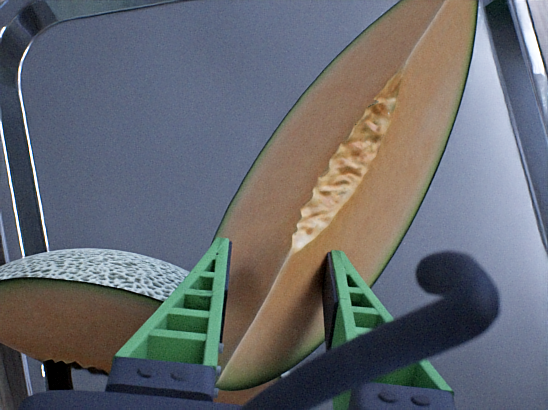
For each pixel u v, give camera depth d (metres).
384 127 0.340
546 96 0.498
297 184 0.341
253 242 0.340
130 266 0.435
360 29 0.516
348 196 0.335
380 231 0.358
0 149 0.473
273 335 0.324
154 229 0.488
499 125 0.511
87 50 0.503
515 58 0.507
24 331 0.445
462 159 0.506
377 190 0.348
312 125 0.361
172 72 0.504
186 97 0.502
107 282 0.421
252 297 0.322
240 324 0.318
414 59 0.341
